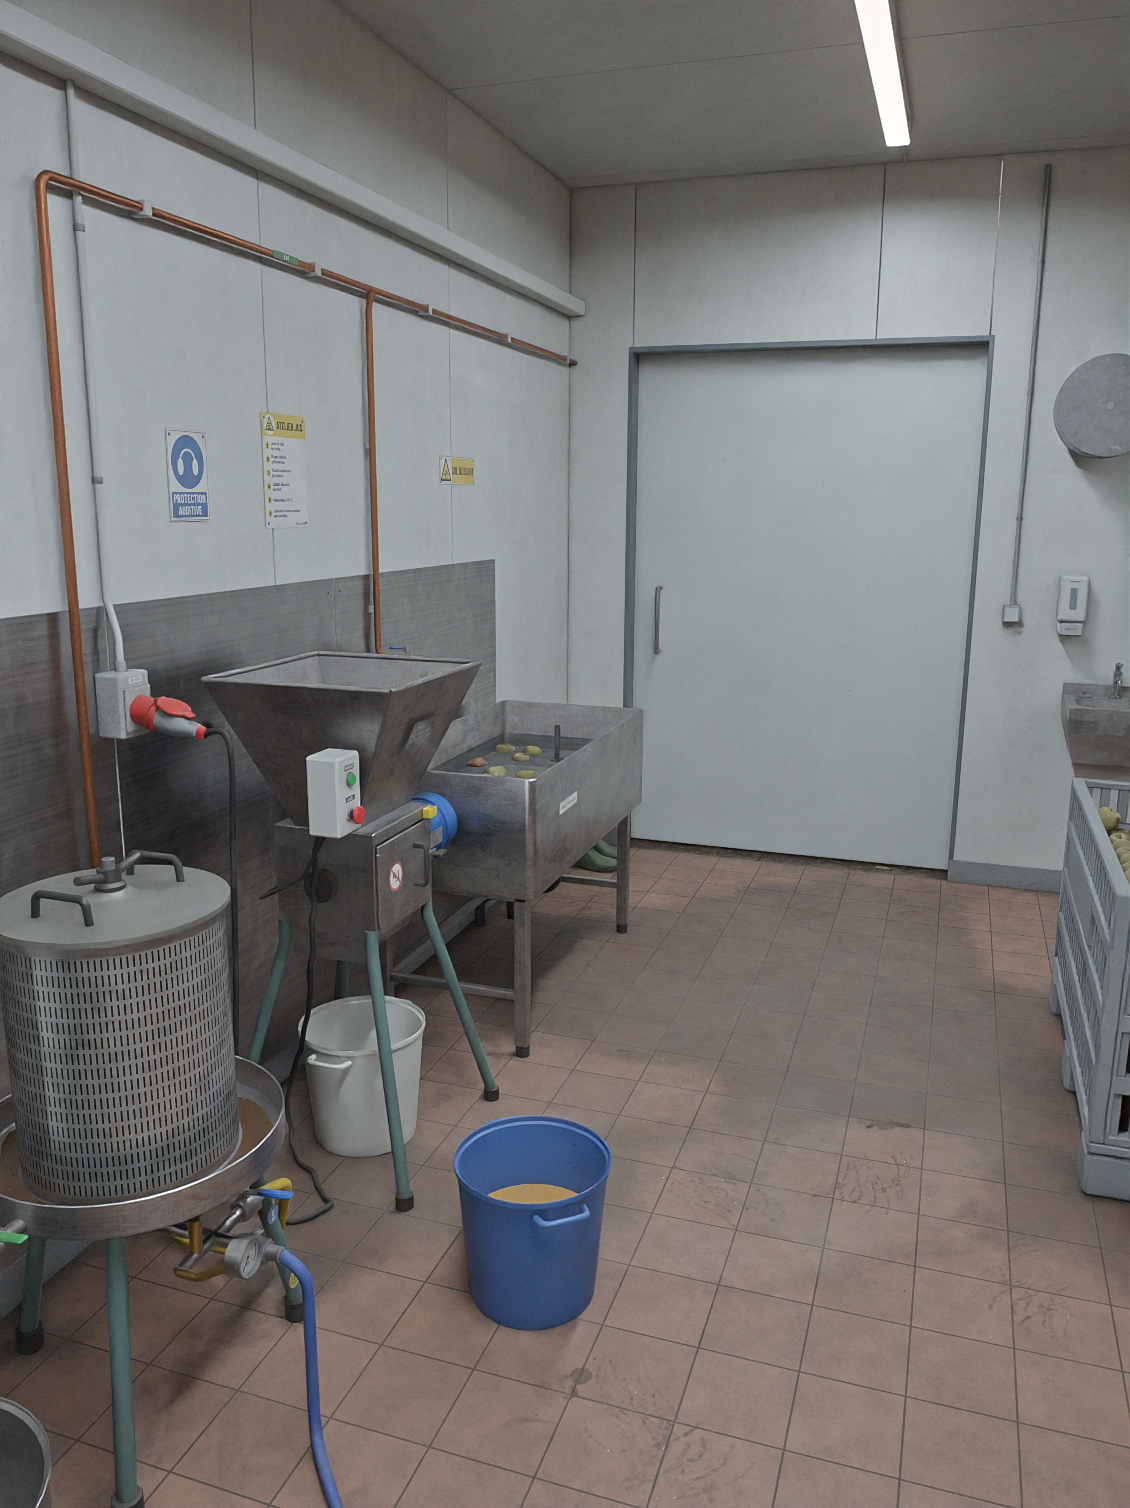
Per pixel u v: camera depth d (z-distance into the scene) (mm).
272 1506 1887
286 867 2761
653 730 5508
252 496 2945
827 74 3632
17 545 2219
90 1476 1940
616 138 4305
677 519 5264
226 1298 2387
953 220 4547
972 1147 2972
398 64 3483
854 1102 3195
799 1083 3299
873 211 4635
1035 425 4603
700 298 4923
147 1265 2488
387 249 3511
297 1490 1919
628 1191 2776
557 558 5212
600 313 5073
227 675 2692
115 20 2349
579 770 3590
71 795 2407
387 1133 2914
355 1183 2799
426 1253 2540
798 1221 2662
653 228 4926
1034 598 4736
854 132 4204
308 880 2711
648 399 5196
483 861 3303
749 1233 2617
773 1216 2680
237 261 2807
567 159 4577
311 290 3129
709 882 5043
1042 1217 2677
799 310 4804
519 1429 2054
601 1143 2433
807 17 3201
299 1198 2736
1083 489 4594
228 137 2616
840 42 3375
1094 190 4369
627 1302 2387
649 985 3965
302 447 3144
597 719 4368
